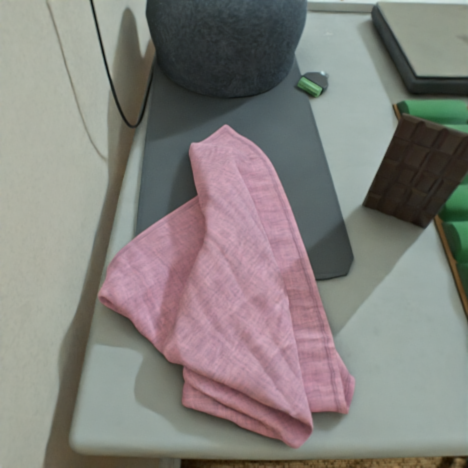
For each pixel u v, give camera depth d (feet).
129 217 1.242
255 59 1.416
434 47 1.637
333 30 1.915
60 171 1.043
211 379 0.895
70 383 1.102
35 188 0.909
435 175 1.031
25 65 0.847
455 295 1.076
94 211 1.309
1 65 0.757
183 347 0.901
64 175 1.069
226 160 1.212
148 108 1.556
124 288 0.999
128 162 1.397
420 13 1.819
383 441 0.867
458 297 1.072
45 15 0.928
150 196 1.272
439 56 1.595
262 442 0.871
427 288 1.090
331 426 0.888
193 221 1.207
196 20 1.321
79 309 1.178
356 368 0.965
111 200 1.490
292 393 0.843
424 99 1.591
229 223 1.051
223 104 1.542
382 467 2.814
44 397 0.944
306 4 1.489
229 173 1.175
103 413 0.907
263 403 0.843
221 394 0.871
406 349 0.990
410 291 1.085
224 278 0.990
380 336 1.012
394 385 0.939
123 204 1.274
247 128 1.458
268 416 0.844
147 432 0.883
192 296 0.959
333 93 1.608
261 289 0.997
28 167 0.875
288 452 0.865
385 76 1.684
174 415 0.905
